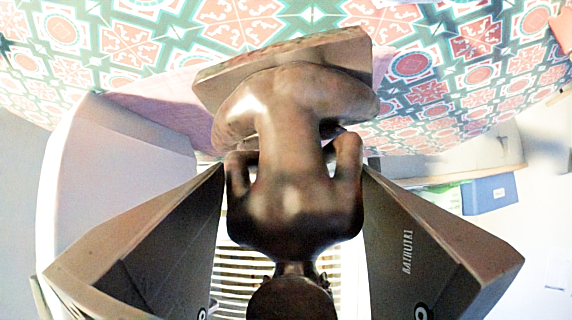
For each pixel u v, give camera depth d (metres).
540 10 0.056
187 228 0.061
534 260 0.552
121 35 0.122
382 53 0.166
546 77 0.126
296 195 0.078
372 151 0.523
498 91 0.195
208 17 0.127
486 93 0.207
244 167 0.104
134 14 0.106
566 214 0.379
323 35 0.107
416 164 0.837
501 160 0.801
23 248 0.351
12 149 0.379
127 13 0.103
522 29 0.086
